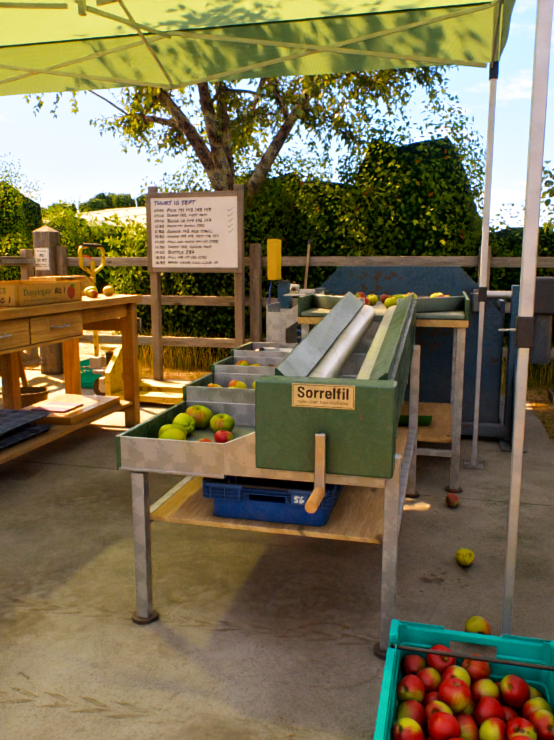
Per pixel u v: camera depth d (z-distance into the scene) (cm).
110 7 346.7
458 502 297.9
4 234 1286.9
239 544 259.8
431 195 593.2
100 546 257.9
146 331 720.9
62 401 417.4
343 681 175.2
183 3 337.9
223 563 243.5
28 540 263.4
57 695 169.4
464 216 613.9
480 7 321.8
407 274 415.3
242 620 204.9
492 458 373.4
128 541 262.5
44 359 648.3
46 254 629.2
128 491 319.5
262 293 662.3
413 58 331.6
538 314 385.9
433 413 375.9
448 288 410.6
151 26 359.6
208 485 197.5
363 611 210.2
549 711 145.4
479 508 297.8
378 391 162.7
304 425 168.8
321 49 341.7
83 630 199.3
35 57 387.2
